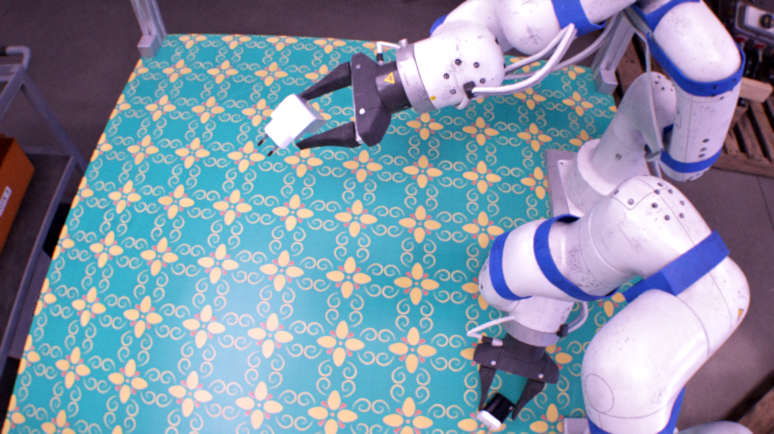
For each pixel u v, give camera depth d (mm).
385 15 2479
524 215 851
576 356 729
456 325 749
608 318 761
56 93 2158
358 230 822
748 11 1565
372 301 762
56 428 622
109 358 689
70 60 2280
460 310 761
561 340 741
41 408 634
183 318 731
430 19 2479
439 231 828
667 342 317
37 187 1282
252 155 889
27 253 1174
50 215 1252
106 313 725
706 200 2000
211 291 756
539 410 686
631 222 376
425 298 769
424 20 2472
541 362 617
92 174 855
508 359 625
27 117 2078
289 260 790
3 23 2471
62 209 1608
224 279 768
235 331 727
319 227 822
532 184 884
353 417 673
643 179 388
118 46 2328
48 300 726
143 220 812
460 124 946
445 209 850
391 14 2486
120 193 837
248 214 828
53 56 2299
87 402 650
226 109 942
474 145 922
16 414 623
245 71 996
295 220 826
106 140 896
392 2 2539
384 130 543
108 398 657
